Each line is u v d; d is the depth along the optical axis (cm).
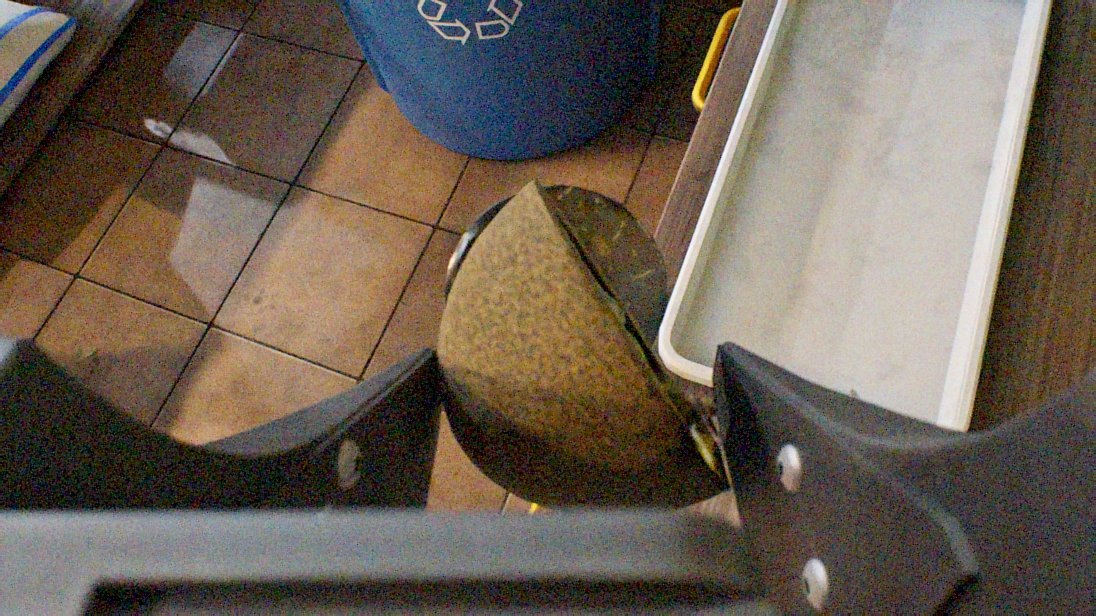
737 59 50.9
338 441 9.7
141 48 170.7
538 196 14.1
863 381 41.0
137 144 159.6
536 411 12.8
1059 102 46.7
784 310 43.1
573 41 120.6
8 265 150.9
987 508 6.2
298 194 149.5
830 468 9.3
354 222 145.3
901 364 41.1
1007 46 48.4
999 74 47.6
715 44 64.8
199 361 137.3
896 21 50.2
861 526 8.5
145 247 148.8
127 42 171.9
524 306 13.0
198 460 6.6
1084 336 40.9
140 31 172.9
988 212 43.2
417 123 146.7
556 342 12.6
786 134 47.7
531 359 12.8
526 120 134.2
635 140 145.3
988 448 6.1
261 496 7.7
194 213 150.7
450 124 138.6
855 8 51.0
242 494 7.4
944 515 6.8
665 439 12.3
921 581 7.2
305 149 153.8
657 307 19.8
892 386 40.7
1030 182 44.8
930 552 7.0
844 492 8.9
